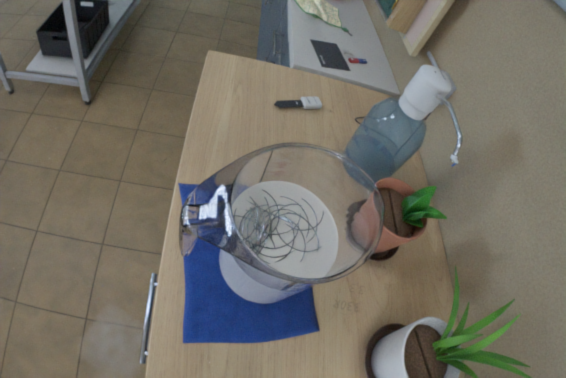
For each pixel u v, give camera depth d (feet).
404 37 2.757
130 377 3.310
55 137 4.729
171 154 5.226
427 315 1.822
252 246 1.256
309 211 1.439
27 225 3.858
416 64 2.843
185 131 5.560
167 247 1.630
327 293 1.740
